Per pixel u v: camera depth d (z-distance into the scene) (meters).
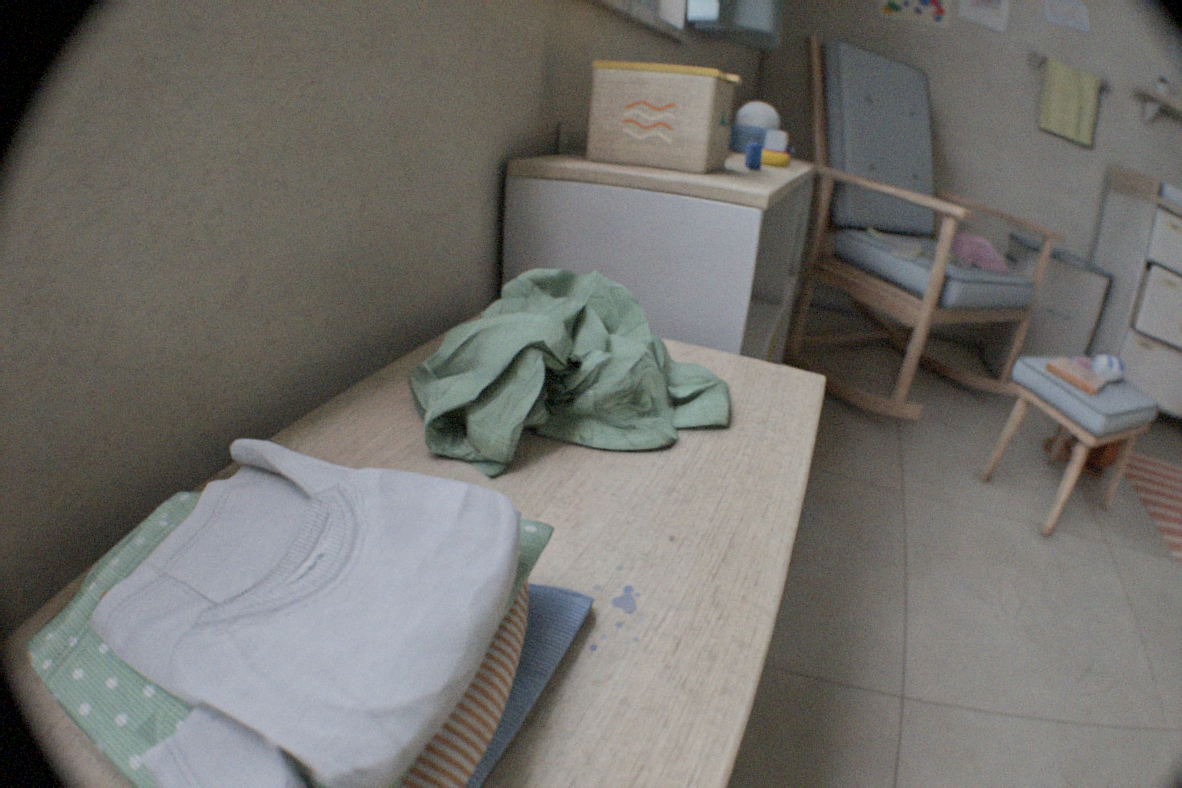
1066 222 1.891
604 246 0.693
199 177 0.322
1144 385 1.587
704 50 1.370
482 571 0.222
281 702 0.149
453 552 0.225
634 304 0.513
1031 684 0.771
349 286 0.517
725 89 0.694
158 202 0.295
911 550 1.092
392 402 0.484
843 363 1.918
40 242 0.212
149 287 0.309
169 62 0.256
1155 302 1.420
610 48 0.879
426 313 0.647
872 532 1.139
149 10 0.219
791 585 0.997
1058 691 0.749
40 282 0.220
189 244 0.333
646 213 0.658
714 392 0.503
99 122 0.224
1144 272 1.461
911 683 0.799
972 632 0.890
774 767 0.677
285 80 0.361
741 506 0.402
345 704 0.155
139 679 0.162
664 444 0.452
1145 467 1.460
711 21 1.109
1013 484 1.331
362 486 0.258
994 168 1.934
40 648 0.154
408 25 0.462
